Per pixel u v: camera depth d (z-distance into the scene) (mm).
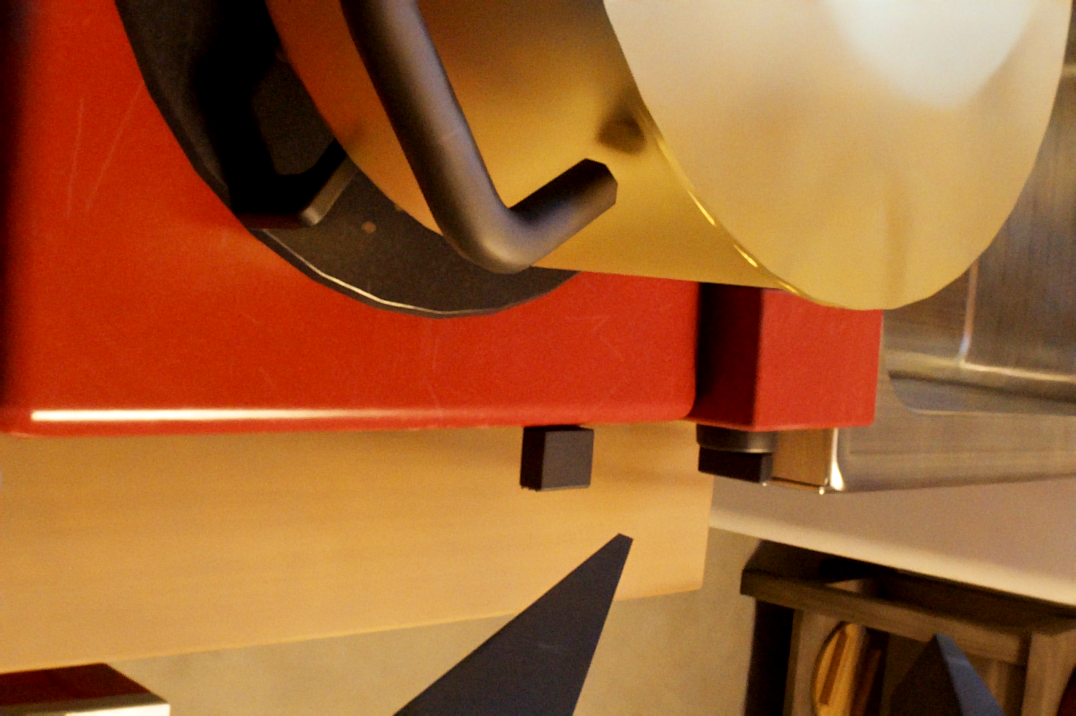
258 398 314
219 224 303
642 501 528
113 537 358
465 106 241
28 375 272
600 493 509
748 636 1995
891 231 257
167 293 294
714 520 1421
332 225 323
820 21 223
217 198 302
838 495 1302
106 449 355
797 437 564
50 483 343
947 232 276
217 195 302
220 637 386
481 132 245
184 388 299
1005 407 761
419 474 440
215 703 1299
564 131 229
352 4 178
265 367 315
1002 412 699
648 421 434
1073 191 1048
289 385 321
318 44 260
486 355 369
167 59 287
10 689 513
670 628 1847
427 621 447
